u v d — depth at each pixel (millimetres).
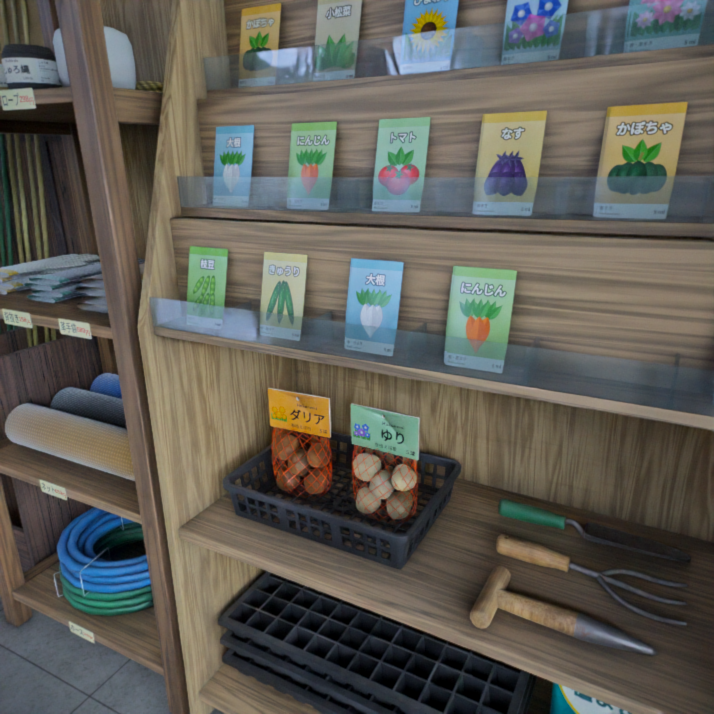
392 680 1012
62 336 1629
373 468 1007
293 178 846
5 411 1361
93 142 825
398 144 772
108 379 1443
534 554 899
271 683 1097
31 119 1208
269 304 832
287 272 815
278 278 823
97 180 843
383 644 1062
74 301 1108
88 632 1254
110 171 843
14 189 1460
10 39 1410
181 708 1158
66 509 1542
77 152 1362
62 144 1433
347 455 1181
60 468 1210
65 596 1337
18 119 1207
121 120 852
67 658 1315
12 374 1363
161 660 1176
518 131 698
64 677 1268
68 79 889
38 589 1378
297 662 1075
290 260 812
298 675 1052
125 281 891
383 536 877
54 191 1487
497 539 931
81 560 1288
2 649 1345
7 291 1162
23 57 940
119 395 1402
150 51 1212
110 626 1264
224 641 1129
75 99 817
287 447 1081
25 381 1393
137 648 1206
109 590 1265
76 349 1498
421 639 1064
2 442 1326
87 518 1435
